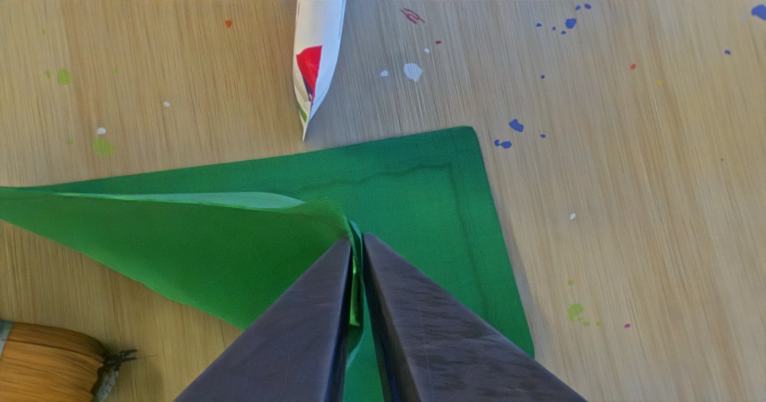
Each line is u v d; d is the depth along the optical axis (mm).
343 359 126
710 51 296
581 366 268
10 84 260
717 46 296
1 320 241
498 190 276
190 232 230
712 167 288
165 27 270
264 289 241
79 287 252
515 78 284
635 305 275
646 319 274
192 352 252
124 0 270
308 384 96
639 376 270
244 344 104
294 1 278
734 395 274
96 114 262
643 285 276
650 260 278
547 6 290
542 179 278
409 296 115
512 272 269
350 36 278
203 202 155
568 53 288
